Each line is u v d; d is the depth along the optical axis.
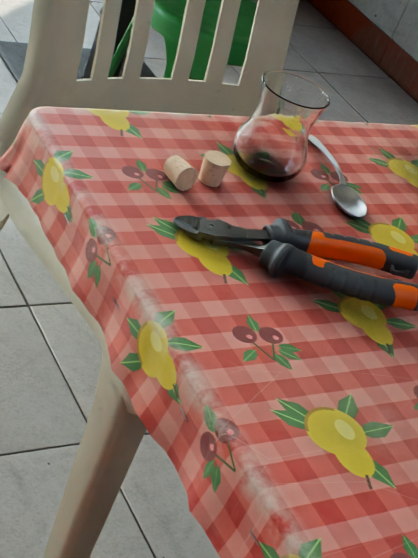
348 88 3.115
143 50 1.367
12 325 1.762
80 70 2.599
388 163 0.971
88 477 1.190
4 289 1.831
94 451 1.177
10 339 1.732
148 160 0.826
